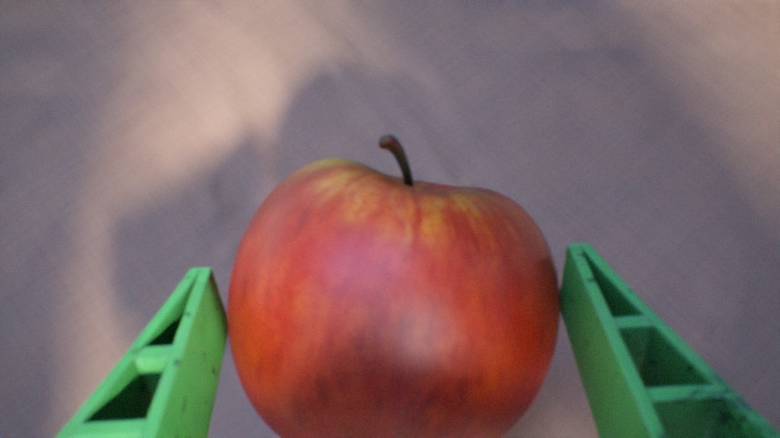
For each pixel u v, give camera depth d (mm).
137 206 261
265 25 303
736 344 230
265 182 264
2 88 290
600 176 262
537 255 117
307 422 111
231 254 250
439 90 283
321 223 109
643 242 248
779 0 302
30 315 241
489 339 106
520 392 114
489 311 106
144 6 310
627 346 106
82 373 231
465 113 278
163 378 100
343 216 108
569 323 124
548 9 303
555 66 288
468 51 293
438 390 105
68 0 313
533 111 277
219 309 127
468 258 106
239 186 264
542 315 114
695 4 302
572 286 120
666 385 104
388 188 113
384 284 104
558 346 231
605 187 260
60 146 275
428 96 282
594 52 291
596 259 118
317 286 105
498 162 266
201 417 111
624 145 268
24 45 301
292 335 107
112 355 233
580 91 281
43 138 277
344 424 109
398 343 103
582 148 268
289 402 111
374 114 278
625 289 110
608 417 104
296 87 286
